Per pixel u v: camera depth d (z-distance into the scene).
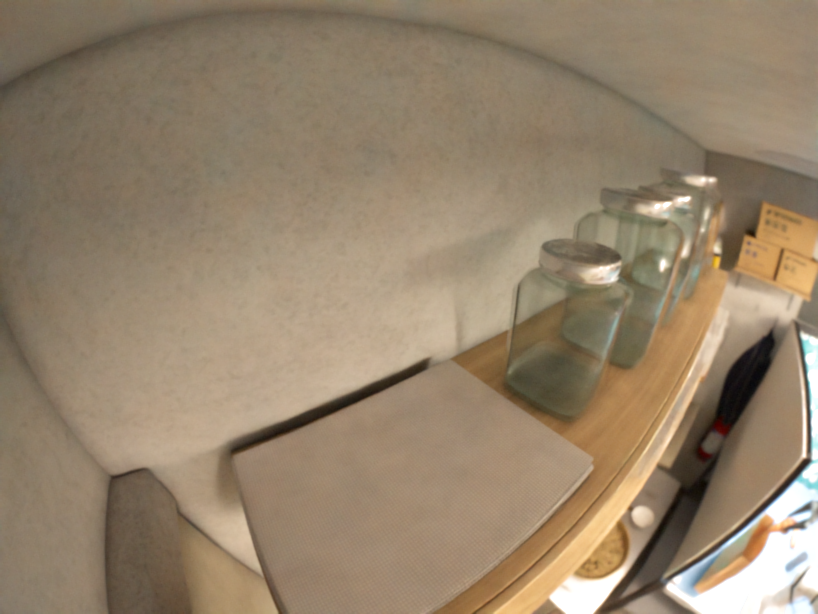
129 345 0.213
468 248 0.408
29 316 0.139
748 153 0.853
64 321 0.166
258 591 0.343
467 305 0.445
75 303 0.171
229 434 0.301
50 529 0.085
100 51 0.114
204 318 0.252
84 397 0.189
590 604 0.789
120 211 0.179
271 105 0.222
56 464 0.135
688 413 1.613
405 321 0.390
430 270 0.384
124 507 0.188
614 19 0.192
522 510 0.220
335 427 0.320
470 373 0.393
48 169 0.123
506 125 0.371
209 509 0.310
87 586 0.083
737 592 0.492
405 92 0.283
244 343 0.282
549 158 0.441
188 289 0.235
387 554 0.193
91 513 0.150
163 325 0.229
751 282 1.232
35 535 0.065
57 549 0.079
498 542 0.196
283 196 0.259
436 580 0.172
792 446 0.440
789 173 0.846
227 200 0.232
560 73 0.393
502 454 0.277
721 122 0.491
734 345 1.392
